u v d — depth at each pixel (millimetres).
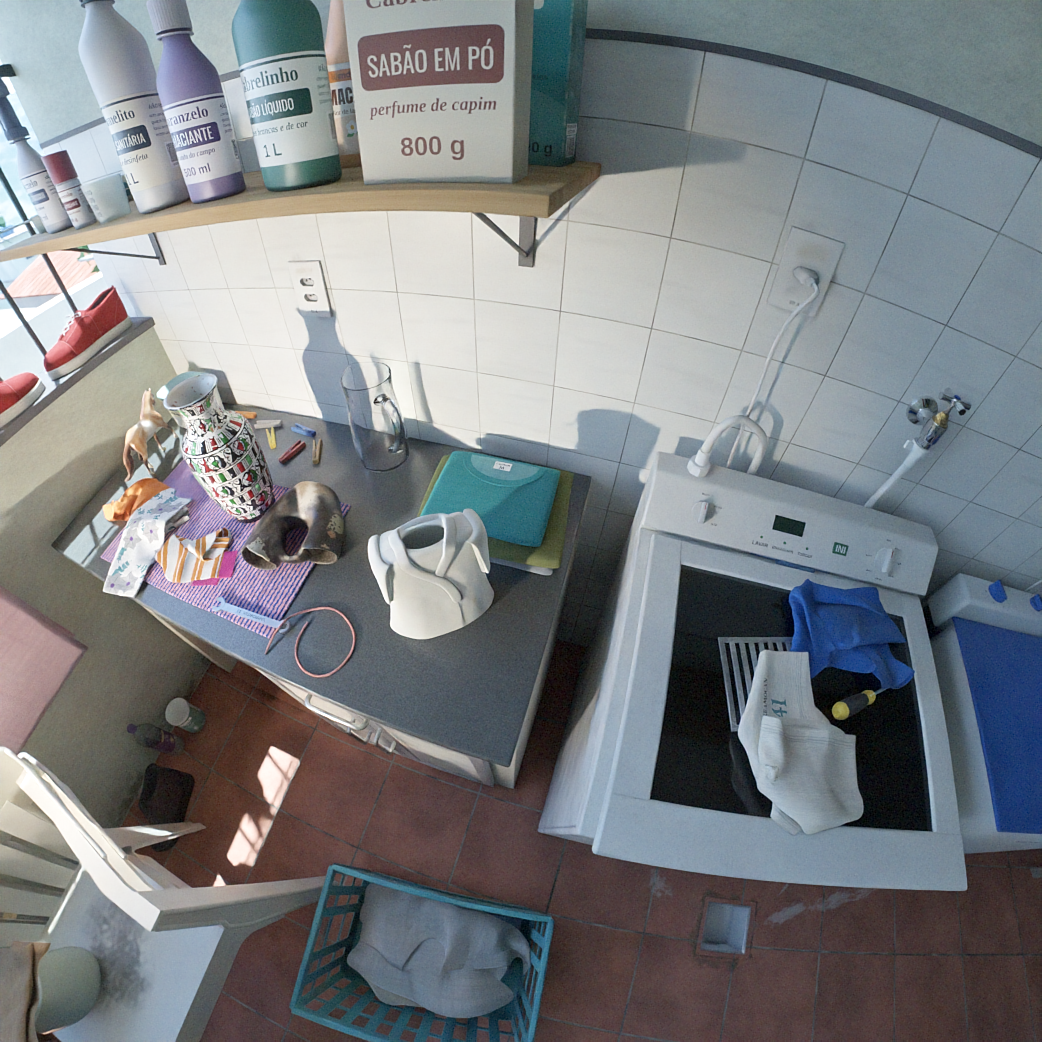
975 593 670
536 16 303
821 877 379
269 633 666
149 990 483
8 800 516
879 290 482
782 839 415
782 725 468
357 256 681
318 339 846
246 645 652
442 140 307
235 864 1002
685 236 531
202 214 366
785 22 295
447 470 828
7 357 1324
